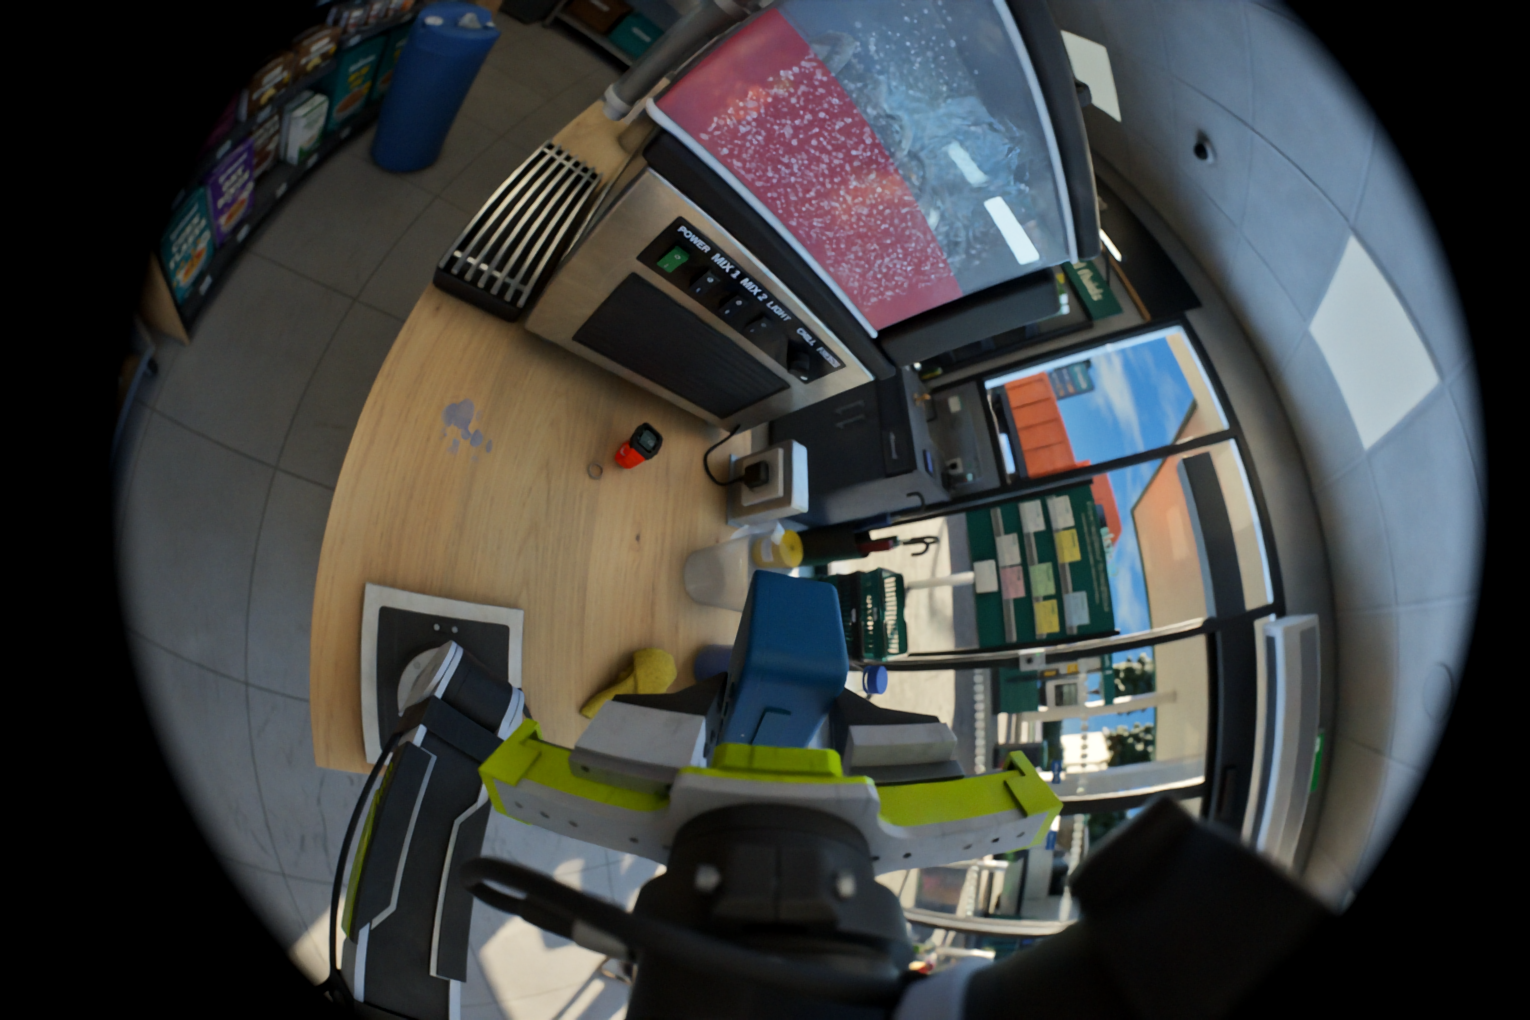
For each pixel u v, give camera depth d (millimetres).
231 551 278
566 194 487
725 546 659
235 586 273
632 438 478
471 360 359
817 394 572
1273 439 985
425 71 382
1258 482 1026
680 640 537
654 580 528
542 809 78
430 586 286
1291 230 475
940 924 1228
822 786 82
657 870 1058
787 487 620
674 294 379
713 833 69
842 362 498
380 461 259
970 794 96
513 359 408
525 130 1176
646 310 393
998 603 1682
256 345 346
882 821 84
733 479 704
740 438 755
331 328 585
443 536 309
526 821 78
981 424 2050
